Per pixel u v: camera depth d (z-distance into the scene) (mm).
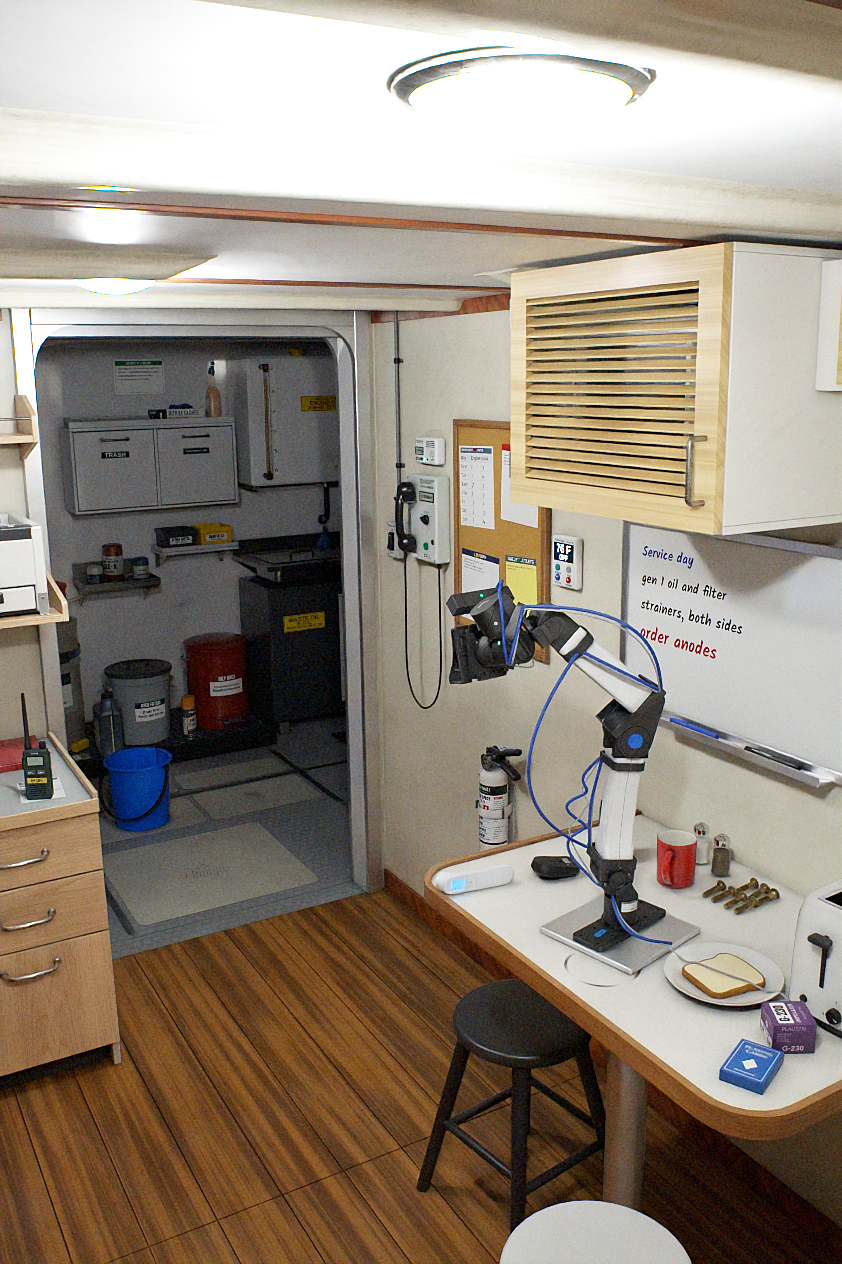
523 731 2937
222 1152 2492
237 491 5331
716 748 2300
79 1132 2560
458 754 3258
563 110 715
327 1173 2422
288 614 5350
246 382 5198
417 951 3375
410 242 1658
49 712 3080
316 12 479
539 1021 2231
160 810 4323
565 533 2667
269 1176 2414
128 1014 3048
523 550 2808
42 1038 2686
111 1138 2540
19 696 3054
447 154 982
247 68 704
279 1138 2539
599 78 695
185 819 4406
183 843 4178
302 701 5477
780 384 1692
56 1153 2488
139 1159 2469
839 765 2003
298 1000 3113
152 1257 2184
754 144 958
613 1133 2002
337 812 4466
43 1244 2216
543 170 1061
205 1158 2472
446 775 3338
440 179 1024
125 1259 2178
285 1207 2321
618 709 1940
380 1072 2782
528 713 2905
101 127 846
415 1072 2780
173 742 5079
